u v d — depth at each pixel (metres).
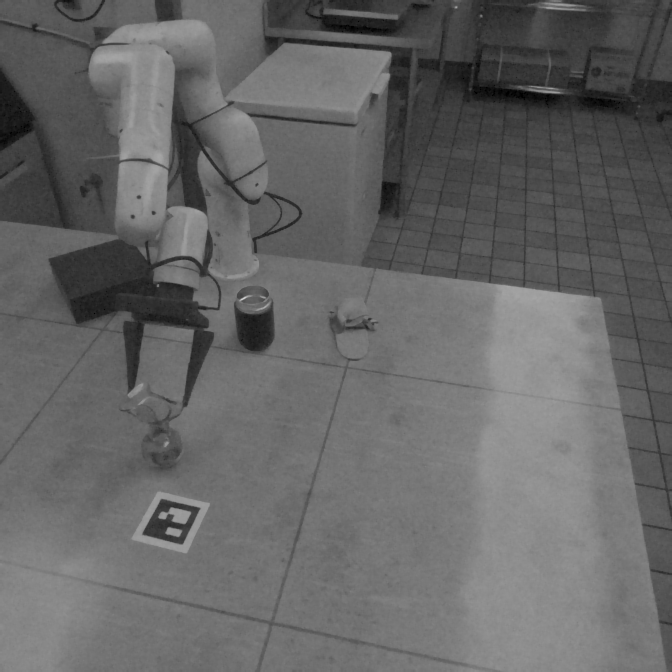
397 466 1.100
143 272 1.419
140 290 1.427
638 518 1.023
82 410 1.191
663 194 3.582
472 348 1.342
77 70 2.249
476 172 3.759
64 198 2.631
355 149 2.318
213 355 1.315
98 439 1.137
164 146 1.013
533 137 4.177
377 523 1.012
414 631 0.879
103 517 1.013
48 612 0.891
